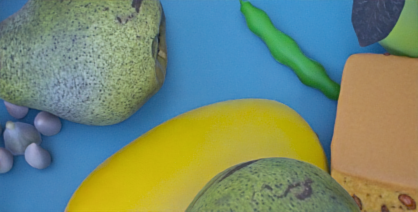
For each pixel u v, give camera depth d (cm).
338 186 33.1
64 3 40.1
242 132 38.7
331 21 47.4
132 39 40.0
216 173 37.5
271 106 40.5
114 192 37.7
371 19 40.1
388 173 39.5
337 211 31.7
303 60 45.7
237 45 47.1
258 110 40.0
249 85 46.5
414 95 41.9
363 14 39.9
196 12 47.5
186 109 46.2
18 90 41.2
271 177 31.9
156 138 39.3
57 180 45.2
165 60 44.0
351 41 47.2
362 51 47.0
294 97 46.4
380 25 40.2
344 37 47.2
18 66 40.6
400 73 42.6
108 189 37.9
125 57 39.9
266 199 31.3
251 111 39.8
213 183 32.9
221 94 46.4
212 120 39.3
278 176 32.0
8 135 44.2
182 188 37.2
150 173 37.7
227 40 47.1
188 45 47.0
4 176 45.2
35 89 41.0
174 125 39.8
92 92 40.1
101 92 40.1
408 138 40.5
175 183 37.3
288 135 39.2
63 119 46.0
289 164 32.8
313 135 40.4
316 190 32.0
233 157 37.9
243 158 37.9
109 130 45.9
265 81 46.6
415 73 42.6
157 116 46.1
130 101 41.3
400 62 43.0
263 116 39.6
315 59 46.9
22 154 45.3
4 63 40.8
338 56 46.9
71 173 45.3
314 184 32.2
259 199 31.3
